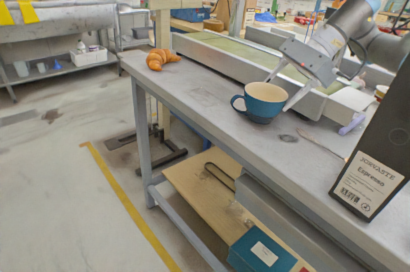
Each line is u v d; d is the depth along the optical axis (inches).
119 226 47.53
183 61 32.47
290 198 17.82
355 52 19.41
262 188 19.72
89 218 48.23
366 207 12.61
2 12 66.98
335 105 19.58
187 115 23.31
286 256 31.25
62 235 44.31
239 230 39.53
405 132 9.93
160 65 29.55
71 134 70.86
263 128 20.35
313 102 20.42
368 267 14.23
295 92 21.54
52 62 97.32
